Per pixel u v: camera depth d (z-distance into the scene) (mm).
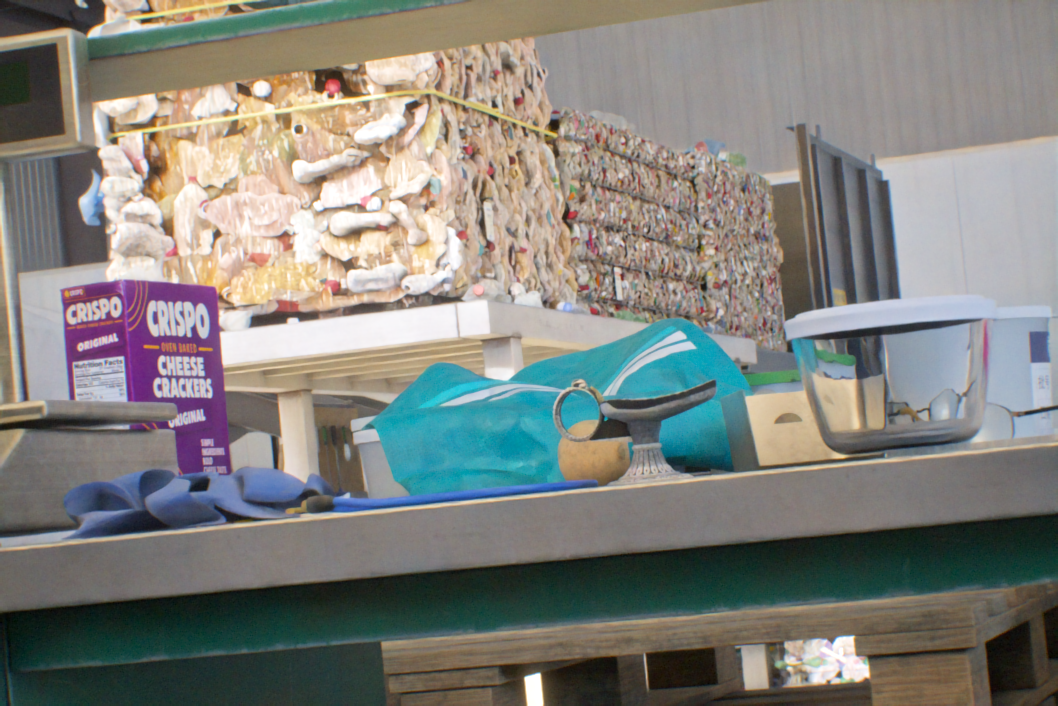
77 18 37620
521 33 2378
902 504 1542
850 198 14517
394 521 1631
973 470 1531
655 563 1641
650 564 1642
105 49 2302
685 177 11860
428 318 8297
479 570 1673
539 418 1969
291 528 1650
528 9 2269
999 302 19953
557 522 1601
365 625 1694
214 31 2273
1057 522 1572
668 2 2300
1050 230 19860
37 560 1699
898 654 2719
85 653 1749
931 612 2705
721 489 1573
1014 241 19934
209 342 2378
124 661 1741
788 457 1830
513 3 2236
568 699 3322
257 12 2263
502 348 8442
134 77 2407
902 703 2716
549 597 1659
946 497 1535
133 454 2136
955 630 2696
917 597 3044
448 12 2248
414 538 1627
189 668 2024
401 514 1629
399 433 1989
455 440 1980
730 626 2767
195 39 2278
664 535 1582
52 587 1695
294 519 1650
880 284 15101
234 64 2391
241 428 18363
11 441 1962
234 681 2098
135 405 2127
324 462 15381
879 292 14808
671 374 2043
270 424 17652
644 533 1585
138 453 2145
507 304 8430
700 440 1938
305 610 1706
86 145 2259
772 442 1831
